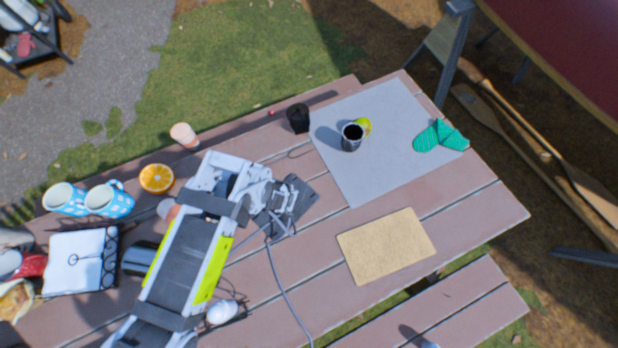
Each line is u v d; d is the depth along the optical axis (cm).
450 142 82.0
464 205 75.7
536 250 139.9
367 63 200.0
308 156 83.9
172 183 75.8
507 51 201.6
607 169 158.3
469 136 170.6
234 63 204.0
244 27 221.4
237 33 218.5
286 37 214.8
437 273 97.8
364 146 84.4
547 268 136.0
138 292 68.2
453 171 80.3
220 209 28.9
